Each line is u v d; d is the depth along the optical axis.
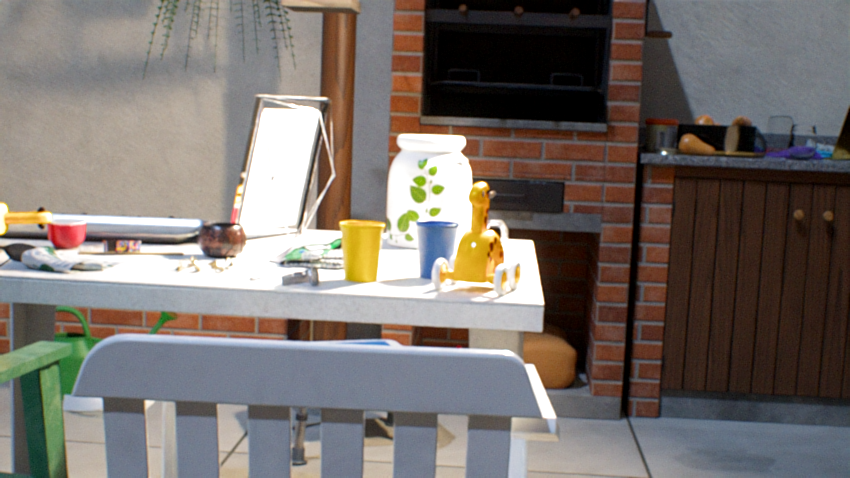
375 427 3.393
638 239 3.567
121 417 1.035
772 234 3.518
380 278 1.836
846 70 3.951
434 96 3.986
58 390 1.514
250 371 1.010
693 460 3.187
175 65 4.126
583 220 3.506
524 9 3.927
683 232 3.538
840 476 3.086
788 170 3.494
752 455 3.254
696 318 3.567
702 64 3.986
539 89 3.804
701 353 3.580
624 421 3.569
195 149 4.158
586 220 3.505
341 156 3.470
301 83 4.100
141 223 2.403
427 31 3.578
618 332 3.540
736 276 3.858
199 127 4.147
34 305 2.524
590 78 3.938
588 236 4.004
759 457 3.237
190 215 4.190
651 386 3.603
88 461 2.959
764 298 3.544
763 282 3.538
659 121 3.664
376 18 4.051
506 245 2.354
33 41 4.154
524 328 1.666
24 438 2.581
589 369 3.680
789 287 3.534
